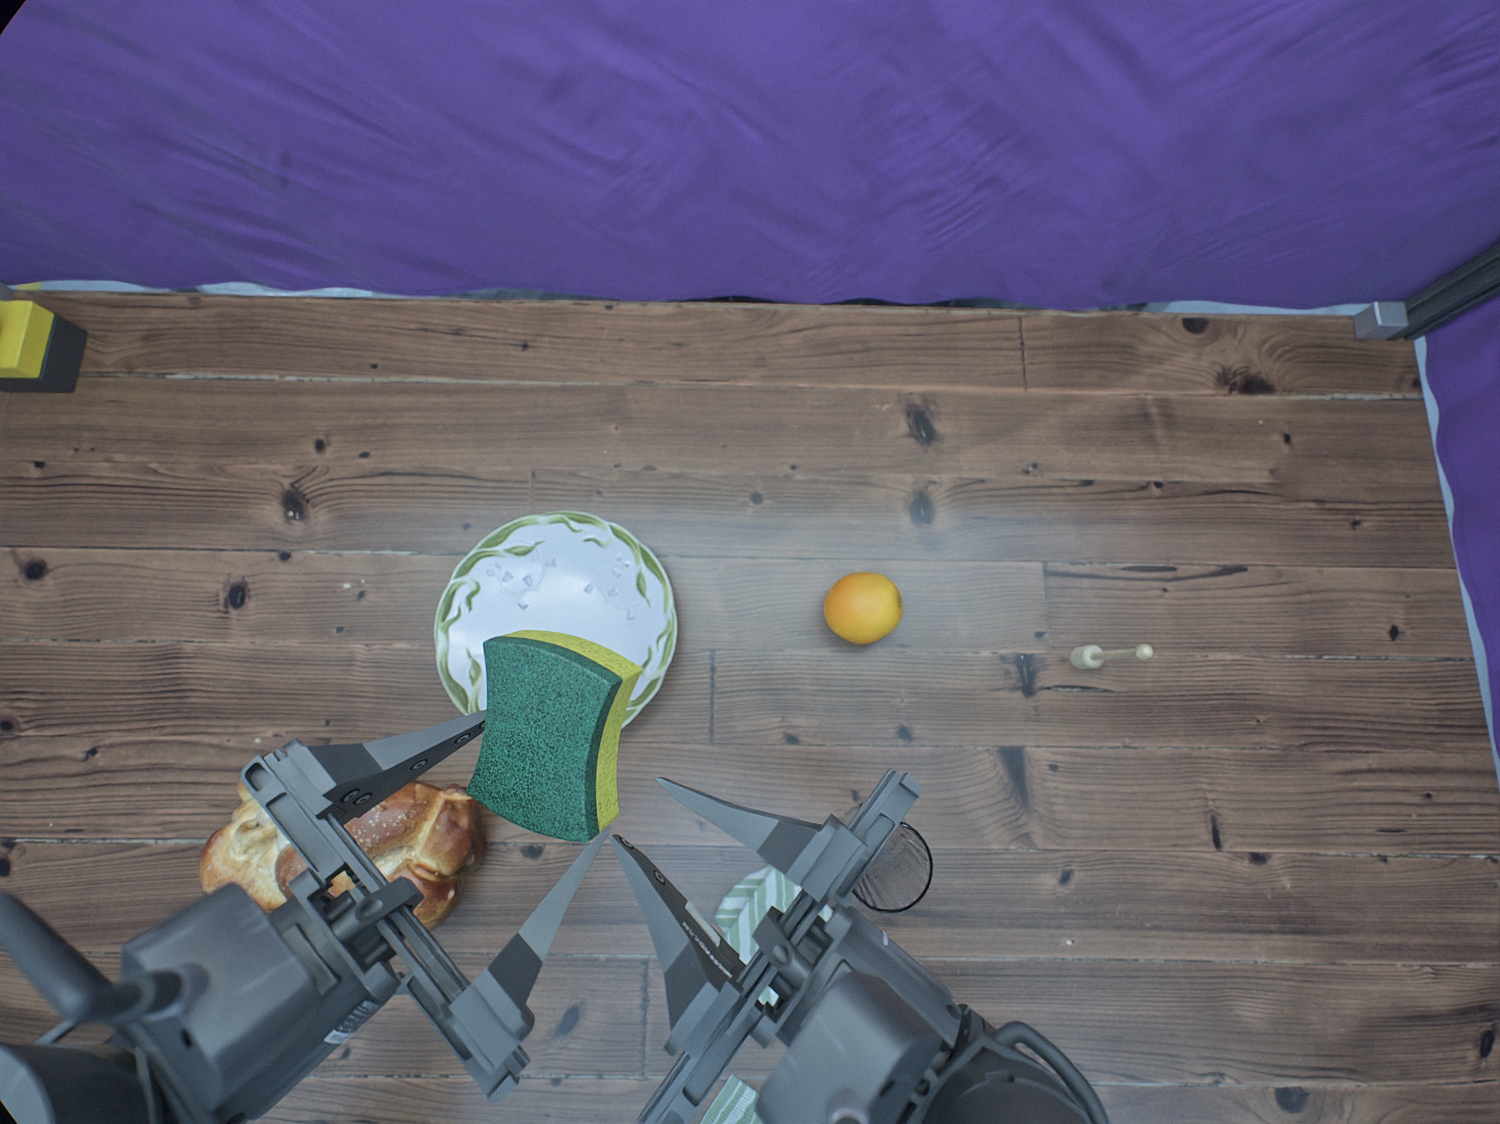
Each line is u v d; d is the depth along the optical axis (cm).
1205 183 52.2
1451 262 62.5
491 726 30.8
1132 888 57.8
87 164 52.8
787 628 61.9
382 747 29.0
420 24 40.9
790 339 67.6
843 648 61.6
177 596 61.7
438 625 58.6
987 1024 26.1
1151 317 68.6
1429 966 57.0
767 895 56.2
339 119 47.9
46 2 39.1
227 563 62.4
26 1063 17.0
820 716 60.4
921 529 63.9
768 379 66.7
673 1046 24.3
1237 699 61.1
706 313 68.0
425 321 67.4
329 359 66.5
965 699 60.8
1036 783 59.4
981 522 64.1
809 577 62.8
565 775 29.8
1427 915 57.8
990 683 61.1
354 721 59.7
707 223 57.8
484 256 63.4
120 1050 21.5
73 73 44.3
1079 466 65.3
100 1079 19.2
